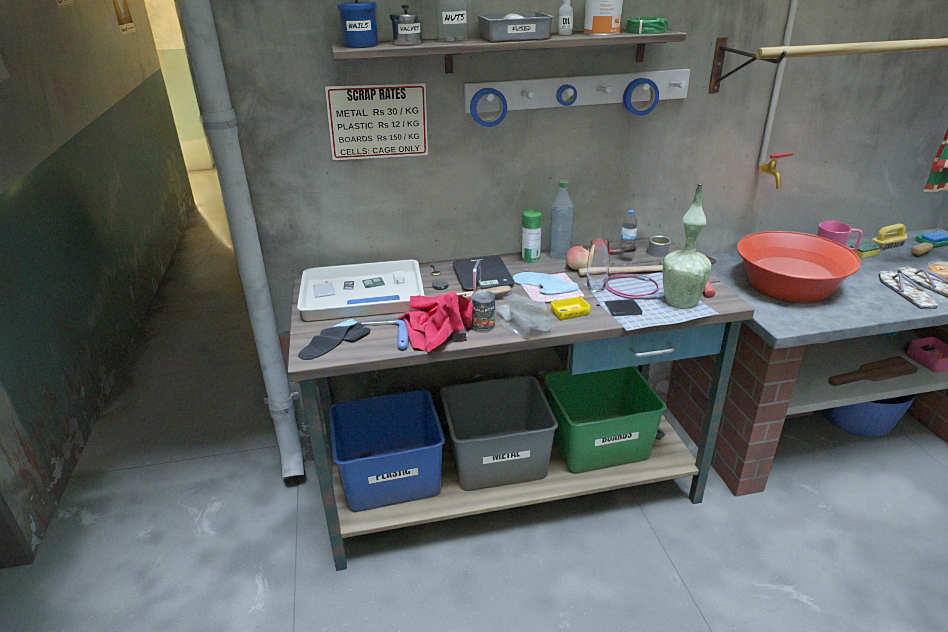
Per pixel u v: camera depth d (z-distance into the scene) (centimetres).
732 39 209.4
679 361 266.1
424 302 191.0
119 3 388.0
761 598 200.3
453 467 230.5
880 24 217.5
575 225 230.8
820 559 212.3
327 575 211.1
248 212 196.3
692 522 226.9
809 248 232.6
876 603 198.0
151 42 448.3
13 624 198.0
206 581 210.1
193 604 202.8
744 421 224.7
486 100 200.7
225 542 223.7
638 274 213.4
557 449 237.5
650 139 220.6
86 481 250.8
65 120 290.2
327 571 212.4
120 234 341.4
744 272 235.1
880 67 225.4
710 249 248.2
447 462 232.8
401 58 191.2
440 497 218.2
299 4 178.7
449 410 236.1
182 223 470.5
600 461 225.7
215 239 456.5
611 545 219.1
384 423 232.6
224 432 274.5
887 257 243.4
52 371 249.3
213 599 204.2
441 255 225.6
